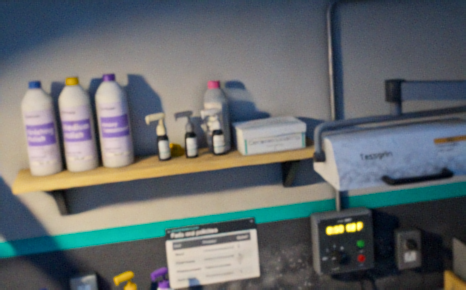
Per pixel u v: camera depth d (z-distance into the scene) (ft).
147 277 7.024
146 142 6.760
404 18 6.944
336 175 5.402
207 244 7.051
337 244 7.080
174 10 6.563
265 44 6.766
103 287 6.968
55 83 6.513
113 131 6.309
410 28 6.974
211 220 7.021
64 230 6.795
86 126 6.281
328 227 7.027
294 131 6.464
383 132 5.616
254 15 6.695
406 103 7.121
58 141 6.360
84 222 6.812
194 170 6.315
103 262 6.921
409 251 7.277
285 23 6.759
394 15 6.921
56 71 6.494
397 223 7.363
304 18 6.780
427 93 5.497
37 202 6.700
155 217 6.920
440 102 7.179
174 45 6.625
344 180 5.370
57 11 6.393
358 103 7.037
